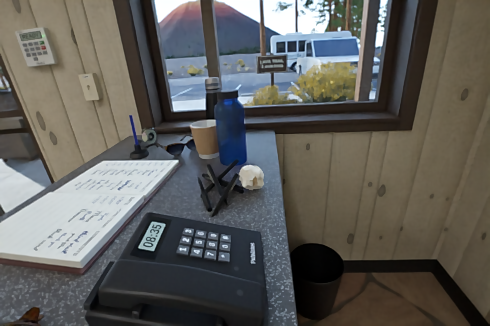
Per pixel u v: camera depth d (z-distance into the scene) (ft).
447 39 2.882
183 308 0.796
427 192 3.805
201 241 1.194
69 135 3.937
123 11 3.020
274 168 2.277
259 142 2.983
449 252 4.045
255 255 1.202
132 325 0.800
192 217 1.660
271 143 2.919
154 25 3.467
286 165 3.826
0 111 4.372
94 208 1.726
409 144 3.495
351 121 3.337
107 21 3.135
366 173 3.760
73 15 3.132
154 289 0.790
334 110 3.778
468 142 3.395
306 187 3.964
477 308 3.449
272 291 1.088
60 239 1.423
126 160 2.762
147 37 3.481
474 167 3.495
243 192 1.918
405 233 4.188
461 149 3.450
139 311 0.794
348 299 4.173
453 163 3.554
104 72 3.437
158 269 0.866
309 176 3.873
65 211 1.714
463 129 3.323
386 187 3.833
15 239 1.447
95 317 0.787
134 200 1.792
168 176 2.255
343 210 4.092
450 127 3.330
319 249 4.167
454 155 3.500
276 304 1.027
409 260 4.433
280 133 3.558
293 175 3.891
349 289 4.343
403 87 3.156
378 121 3.300
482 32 2.796
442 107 3.225
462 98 3.148
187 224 1.303
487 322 3.265
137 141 2.787
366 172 3.752
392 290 4.245
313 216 4.198
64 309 1.059
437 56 2.963
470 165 3.541
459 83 3.072
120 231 1.549
